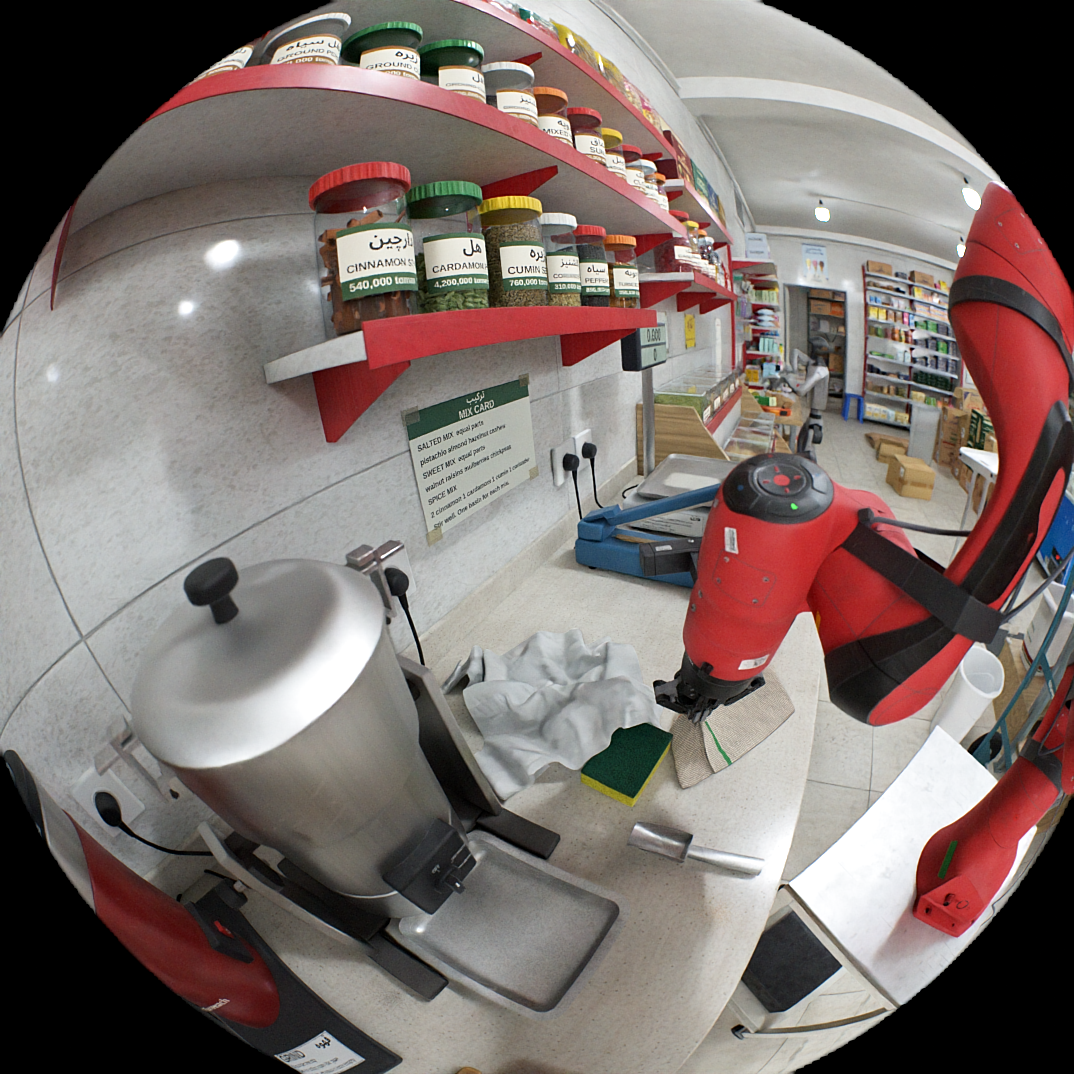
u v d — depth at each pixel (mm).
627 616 739
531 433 811
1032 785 122
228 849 178
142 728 133
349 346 277
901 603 194
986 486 1253
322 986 208
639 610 750
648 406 999
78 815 149
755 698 532
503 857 370
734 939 258
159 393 264
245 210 266
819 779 1152
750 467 253
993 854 134
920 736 1140
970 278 115
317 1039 117
